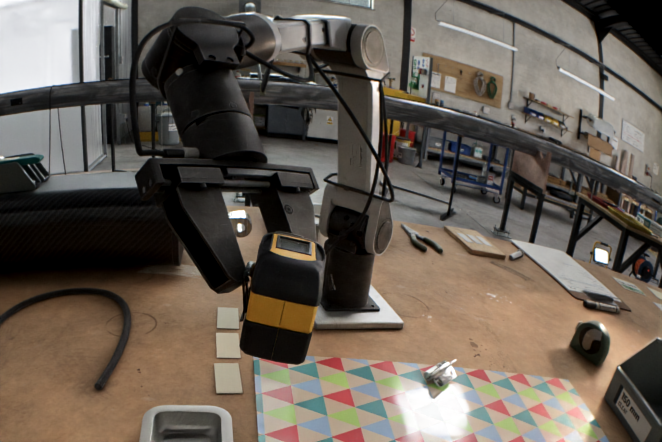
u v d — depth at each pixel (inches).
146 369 25.48
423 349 27.61
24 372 25.33
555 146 124.82
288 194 14.45
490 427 22.56
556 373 26.66
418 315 30.70
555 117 253.12
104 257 32.27
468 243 41.63
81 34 156.91
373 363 26.20
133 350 26.76
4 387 24.40
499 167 270.19
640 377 23.71
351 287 28.62
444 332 29.26
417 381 25.13
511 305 33.25
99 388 24.13
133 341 27.42
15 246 31.50
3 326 28.90
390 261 37.31
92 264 33.15
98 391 24.13
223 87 12.92
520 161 140.25
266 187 14.47
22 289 32.59
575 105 240.33
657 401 24.70
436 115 126.99
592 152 250.74
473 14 213.72
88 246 31.57
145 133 261.68
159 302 30.78
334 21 15.92
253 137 13.26
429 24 228.39
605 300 36.68
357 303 29.32
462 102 264.32
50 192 30.58
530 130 266.29
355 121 17.04
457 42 233.35
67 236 31.10
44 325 28.84
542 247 45.61
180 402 23.56
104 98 131.43
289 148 255.80
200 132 13.14
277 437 21.81
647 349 22.35
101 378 24.24
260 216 43.95
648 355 22.60
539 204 133.86
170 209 13.39
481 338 29.06
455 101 264.91
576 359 28.18
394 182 209.37
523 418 23.16
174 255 32.00
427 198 192.58
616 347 30.25
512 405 23.93
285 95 129.01
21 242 31.32
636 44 151.36
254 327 12.63
